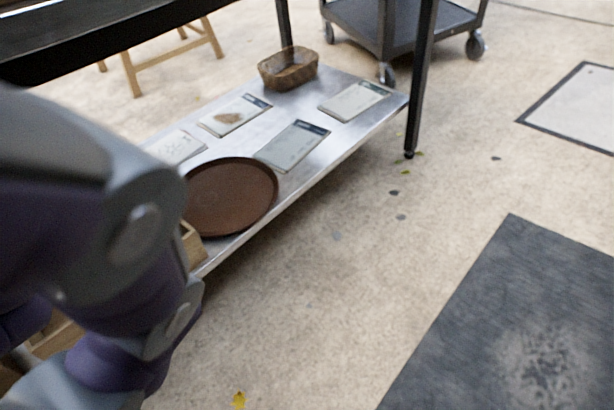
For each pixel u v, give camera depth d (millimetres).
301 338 1093
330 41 2247
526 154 1526
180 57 2303
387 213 1377
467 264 1213
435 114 1747
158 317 75
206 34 2137
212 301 1193
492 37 2171
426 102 1814
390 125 1719
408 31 1883
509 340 1045
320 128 1302
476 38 1948
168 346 92
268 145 1262
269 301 1178
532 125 1635
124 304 62
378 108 1366
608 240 1239
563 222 1296
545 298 1117
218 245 1008
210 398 1008
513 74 1909
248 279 1236
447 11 1989
